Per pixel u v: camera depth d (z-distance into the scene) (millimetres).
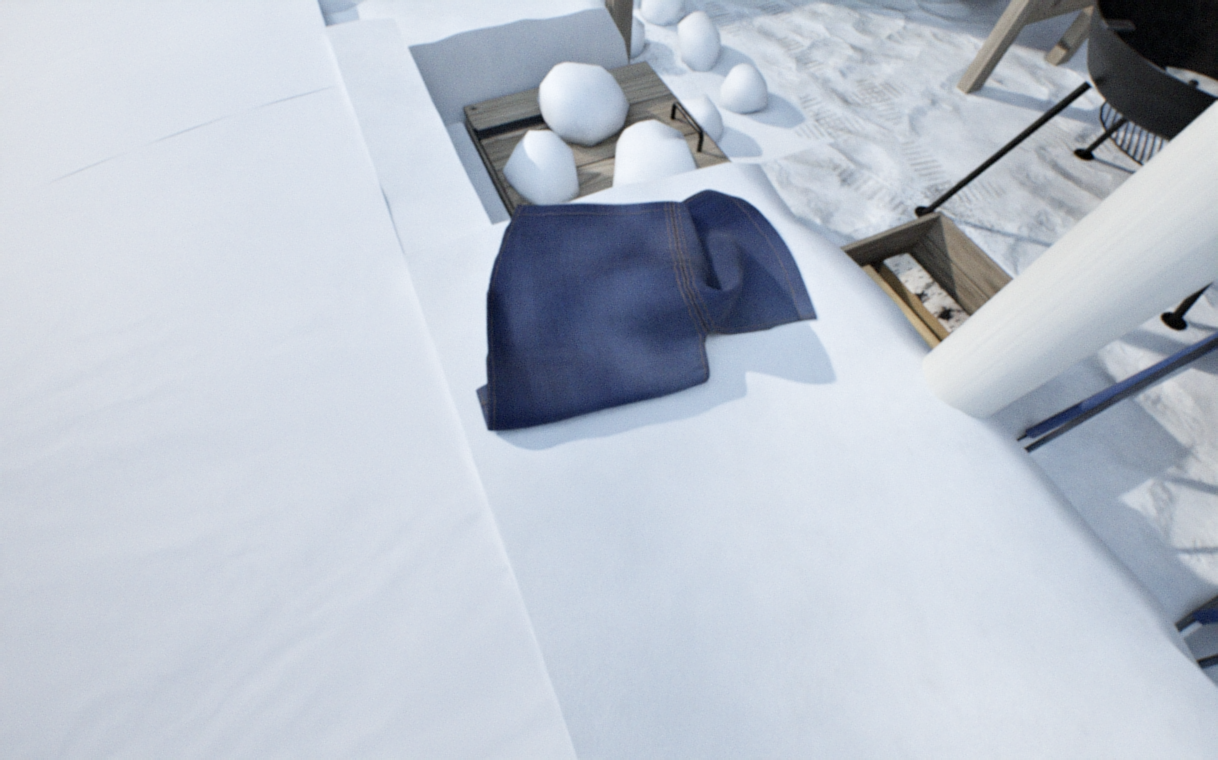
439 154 713
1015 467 481
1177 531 1013
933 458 488
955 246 1150
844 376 539
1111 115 1660
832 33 1882
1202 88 1131
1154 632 405
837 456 506
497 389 489
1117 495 1047
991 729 392
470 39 948
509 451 491
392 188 682
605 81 955
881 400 523
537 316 553
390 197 677
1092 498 1044
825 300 587
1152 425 1124
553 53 1034
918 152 1563
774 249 626
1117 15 1155
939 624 430
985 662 411
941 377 500
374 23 854
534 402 492
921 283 1132
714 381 539
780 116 1641
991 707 398
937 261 1206
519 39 984
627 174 820
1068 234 375
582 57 1066
